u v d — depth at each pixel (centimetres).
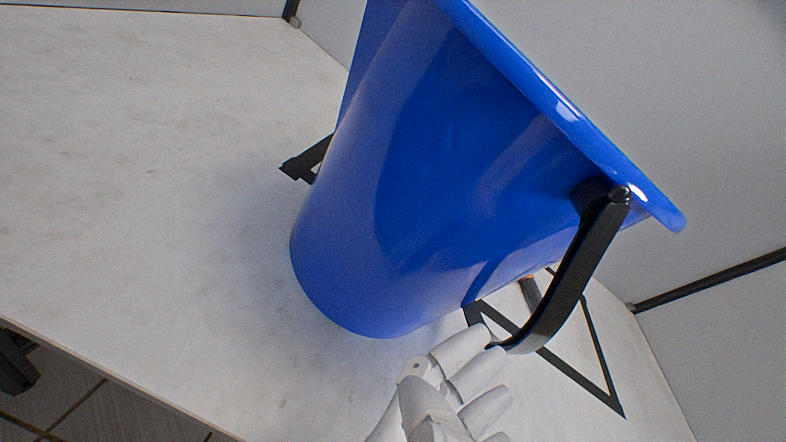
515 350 19.2
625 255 80.0
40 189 21.4
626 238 77.0
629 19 52.5
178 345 20.7
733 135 58.3
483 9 57.1
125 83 31.1
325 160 24.3
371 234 20.2
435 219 17.1
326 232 23.6
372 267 21.8
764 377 59.4
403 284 21.8
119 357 18.6
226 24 50.2
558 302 14.7
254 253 28.2
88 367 18.7
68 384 68.2
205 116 35.0
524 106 12.2
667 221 13.4
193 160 30.4
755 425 56.5
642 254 78.5
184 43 40.7
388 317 25.9
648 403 58.8
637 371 65.0
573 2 53.1
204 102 36.2
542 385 42.2
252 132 38.1
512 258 18.2
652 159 64.6
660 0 50.1
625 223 16.3
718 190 64.8
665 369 73.8
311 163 41.3
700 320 74.2
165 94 33.4
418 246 18.8
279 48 56.4
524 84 10.6
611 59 56.4
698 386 66.8
